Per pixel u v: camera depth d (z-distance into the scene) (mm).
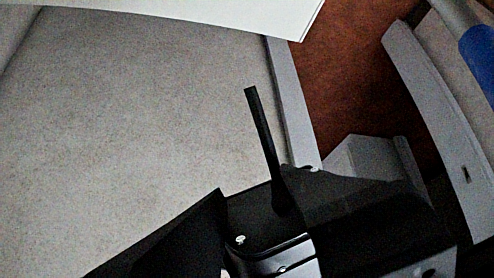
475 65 135
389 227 59
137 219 502
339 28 1493
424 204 59
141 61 715
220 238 130
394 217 61
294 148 680
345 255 59
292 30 439
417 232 54
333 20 1446
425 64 1252
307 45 1586
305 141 703
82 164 524
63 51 660
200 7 391
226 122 685
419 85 1281
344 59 1693
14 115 527
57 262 415
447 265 50
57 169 502
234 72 790
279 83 794
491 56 124
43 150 511
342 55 1664
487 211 886
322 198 72
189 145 621
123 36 748
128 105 631
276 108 760
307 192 82
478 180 943
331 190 75
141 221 502
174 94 686
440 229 52
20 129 517
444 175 3202
